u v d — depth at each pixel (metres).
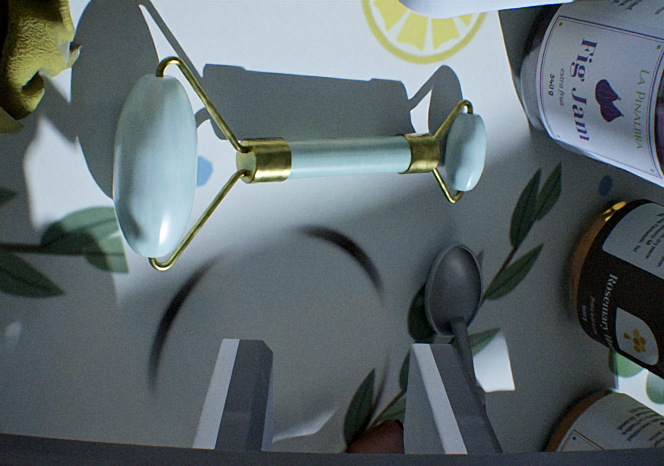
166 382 0.314
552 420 0.448
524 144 0.373
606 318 0.387
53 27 0.234
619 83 0.307
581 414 0.436
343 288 0.344
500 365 0.409
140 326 0.301
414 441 0.144
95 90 0.267
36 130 0.260
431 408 0.126
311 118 0.312
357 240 0.340
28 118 0.258
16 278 0.271
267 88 0.299
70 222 0.276
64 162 0.269
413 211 0.351
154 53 0.274
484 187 0.367
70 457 0.086
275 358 0.337
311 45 0.303
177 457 0.088
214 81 0.288
